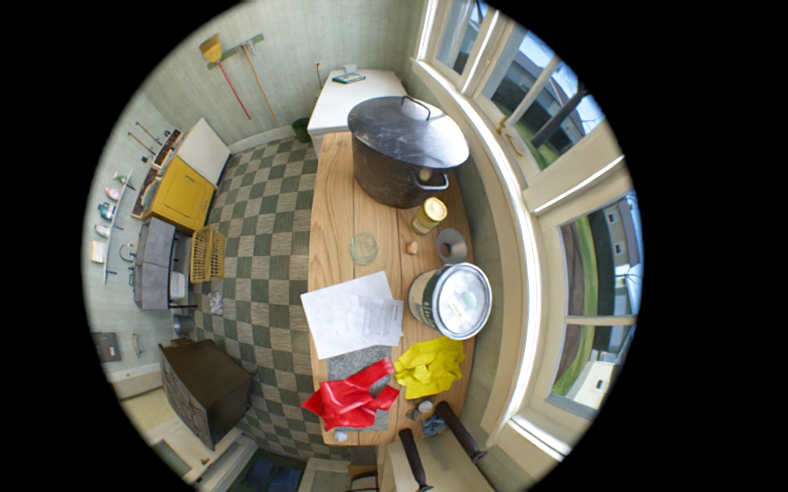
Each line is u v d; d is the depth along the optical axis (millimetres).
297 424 1075
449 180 560
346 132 602
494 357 353
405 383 419
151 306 554
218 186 1551
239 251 1399
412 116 284
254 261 1383
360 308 472
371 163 363
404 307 477
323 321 465
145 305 475
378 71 802
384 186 424
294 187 1520
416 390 422
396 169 338
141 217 520
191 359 643
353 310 470
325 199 536
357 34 422
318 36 401
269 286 1345
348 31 383
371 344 454
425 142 283
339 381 415
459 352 432
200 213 1262
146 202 474
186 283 1137
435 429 355
